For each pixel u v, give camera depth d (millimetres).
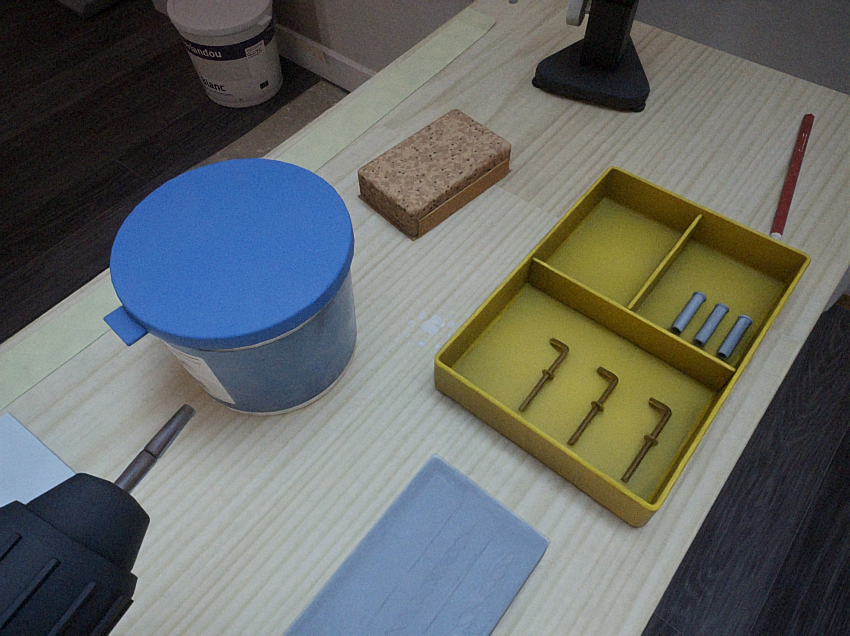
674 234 472
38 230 1587
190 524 361
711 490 365
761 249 436
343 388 408
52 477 372
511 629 326
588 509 360
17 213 1622
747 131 540
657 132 543
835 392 1281
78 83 1929
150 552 353
